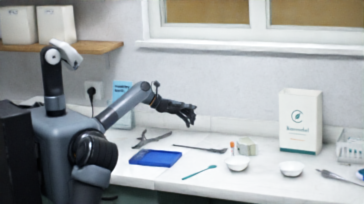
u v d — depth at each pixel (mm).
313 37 2536
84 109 3004
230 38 2684
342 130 2451
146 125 2885
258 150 2514
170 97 2814
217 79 2698
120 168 2407
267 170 2311
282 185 2174
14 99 3189
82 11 2886
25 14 2850
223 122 2721
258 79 2622
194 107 2635
